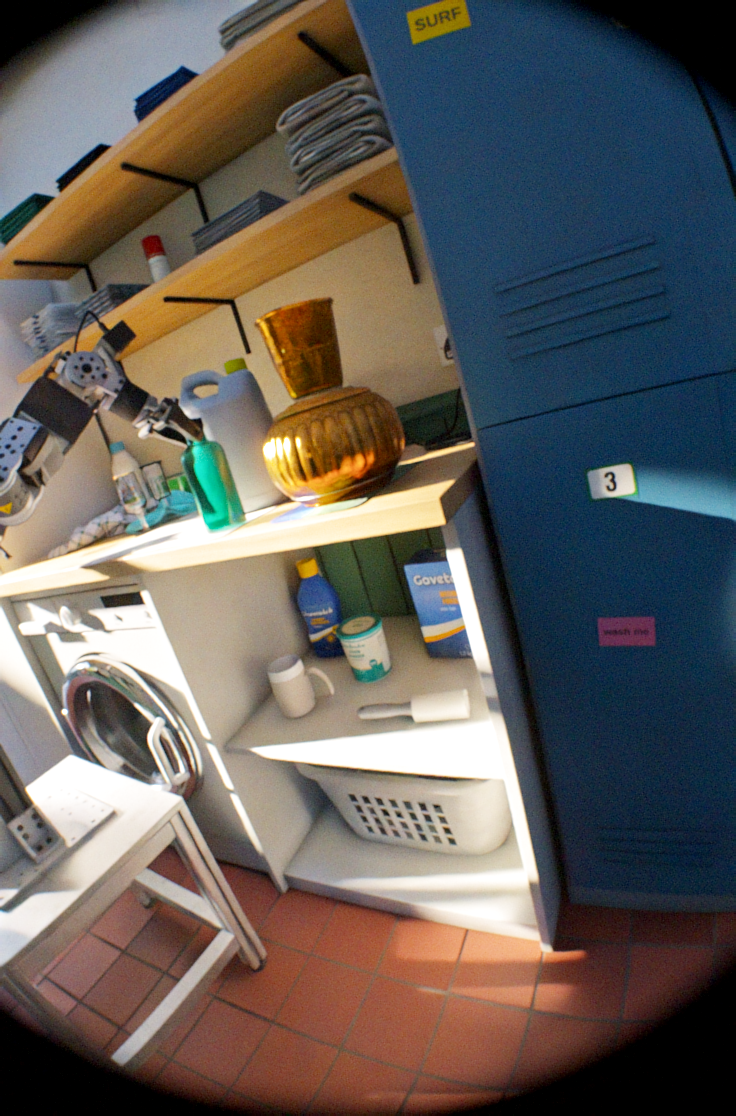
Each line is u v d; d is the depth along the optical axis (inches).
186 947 42.39
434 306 44.30
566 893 37.47
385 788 41.24
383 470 29.63
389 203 38.37
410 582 44.13
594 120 19.73
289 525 28.67
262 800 45.38
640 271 21.14
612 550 26.08
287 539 28.94
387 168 31.76
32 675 52.75
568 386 24.34
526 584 28.85
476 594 26.85
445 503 24.55
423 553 45.37
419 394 47.68
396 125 23.31
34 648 52.70
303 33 31.34
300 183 37.07
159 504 53.05
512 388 25.54
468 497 28.28
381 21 21.57
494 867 39.98
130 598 41.13
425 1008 32.20
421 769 33.27
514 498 27.45
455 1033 29.79
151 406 29.32
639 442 23.77
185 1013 32.06
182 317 52.83
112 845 31.76
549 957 33.01
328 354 29.40
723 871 29.18
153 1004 37.06
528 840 30.43
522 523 27.73
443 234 24.34
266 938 41.55
